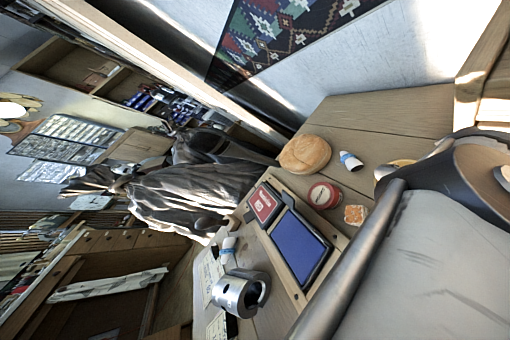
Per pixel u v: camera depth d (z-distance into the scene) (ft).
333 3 0.615
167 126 2.360
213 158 2.629
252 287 0.676
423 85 0.841
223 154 0.856
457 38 0.558
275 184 1.035
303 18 0.739
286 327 0.544
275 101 2.368
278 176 1.111
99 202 5.665
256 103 3.082
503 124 0.312
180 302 4.289
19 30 4.101
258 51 1.185
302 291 0.562
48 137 4.952
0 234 4.237
